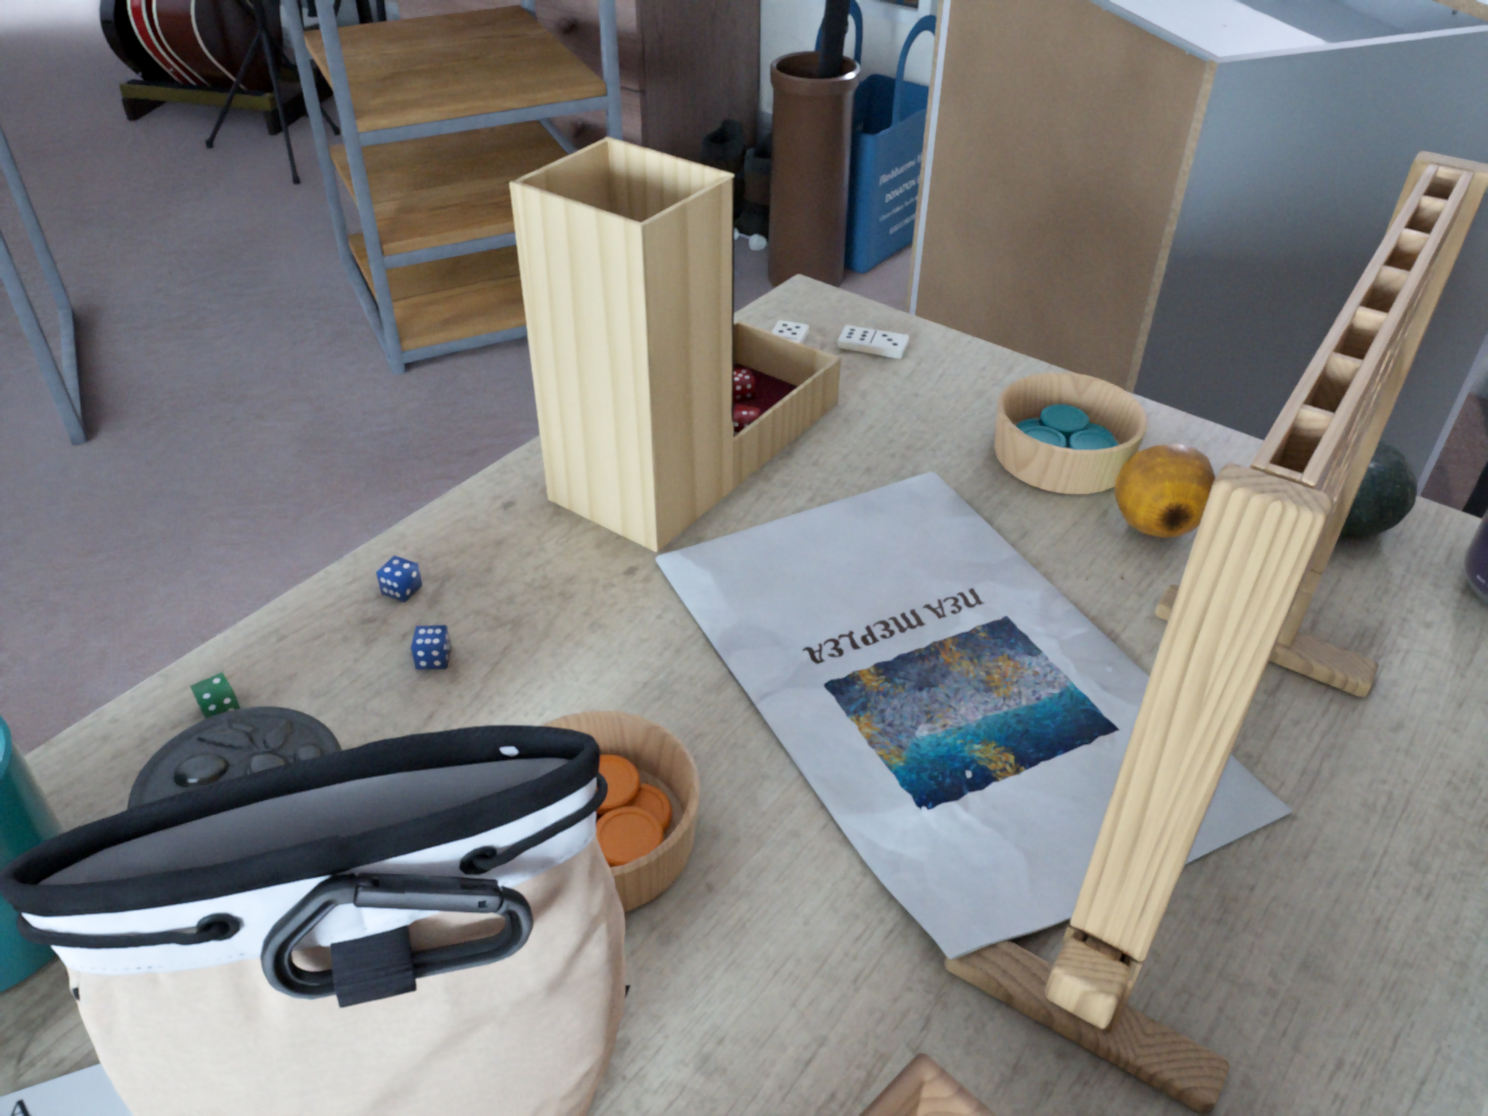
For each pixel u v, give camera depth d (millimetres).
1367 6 1670
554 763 334
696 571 676
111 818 305
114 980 314
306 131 3157
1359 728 593
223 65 3006
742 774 568
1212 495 309
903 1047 465
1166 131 1305
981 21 1614
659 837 518
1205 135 1245
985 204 1704
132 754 575
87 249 2630
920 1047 466
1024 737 585
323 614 650
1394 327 367
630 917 509
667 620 648
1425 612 657
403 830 302
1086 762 573
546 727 327
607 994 384
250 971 319
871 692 607
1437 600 665
